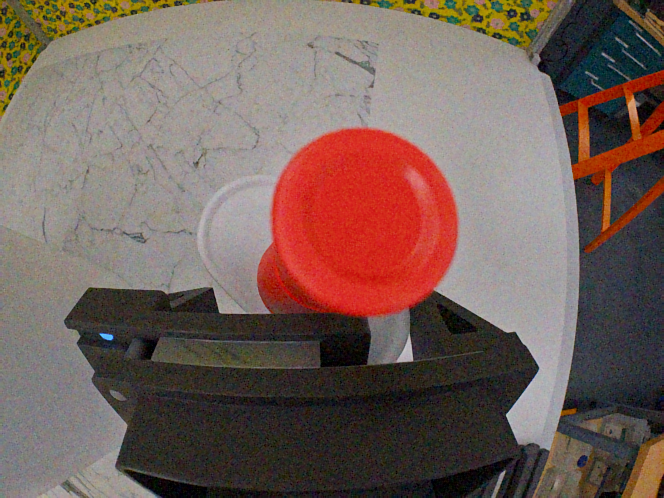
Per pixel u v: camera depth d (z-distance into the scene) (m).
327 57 0.421
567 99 1.435
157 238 0.361
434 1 0.410
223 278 0.121
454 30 0.444
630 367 1.062
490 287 0.345
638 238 1.229
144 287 0.347
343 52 0.423
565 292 0.341
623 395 1.027
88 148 0.396
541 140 0.392
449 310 0.112
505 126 0.396
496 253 0.354
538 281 0.345
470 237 0.359
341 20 0.444
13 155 0.407
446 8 0.417
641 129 0.756
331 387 0.056
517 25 0.392
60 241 0.362
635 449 0.393
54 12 0.398
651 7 0.571
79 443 0.159
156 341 0.069
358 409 0.055
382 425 0.051
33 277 0.163
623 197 1.287
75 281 0.224
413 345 0.126
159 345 0.066
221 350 0.066
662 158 1.377
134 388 0.053
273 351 0.067
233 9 0.460
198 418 0.051
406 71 0.415
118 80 0.427
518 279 0.346
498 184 0.374
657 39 0.559
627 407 0.780
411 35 0.436
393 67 0.417
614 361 1.080
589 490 0.733
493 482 0.253
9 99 0.447
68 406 0.153
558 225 0.362
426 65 0.419
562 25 1.083
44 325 0.154
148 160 0.386
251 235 0.126
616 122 1.420
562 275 0.346
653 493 0.277
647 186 1.311
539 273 0.347
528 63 0.432
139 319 0.069
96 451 0.188
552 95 0.419
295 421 0.052
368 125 0.392
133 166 0.385
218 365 0.062
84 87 0.431
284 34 0.435
